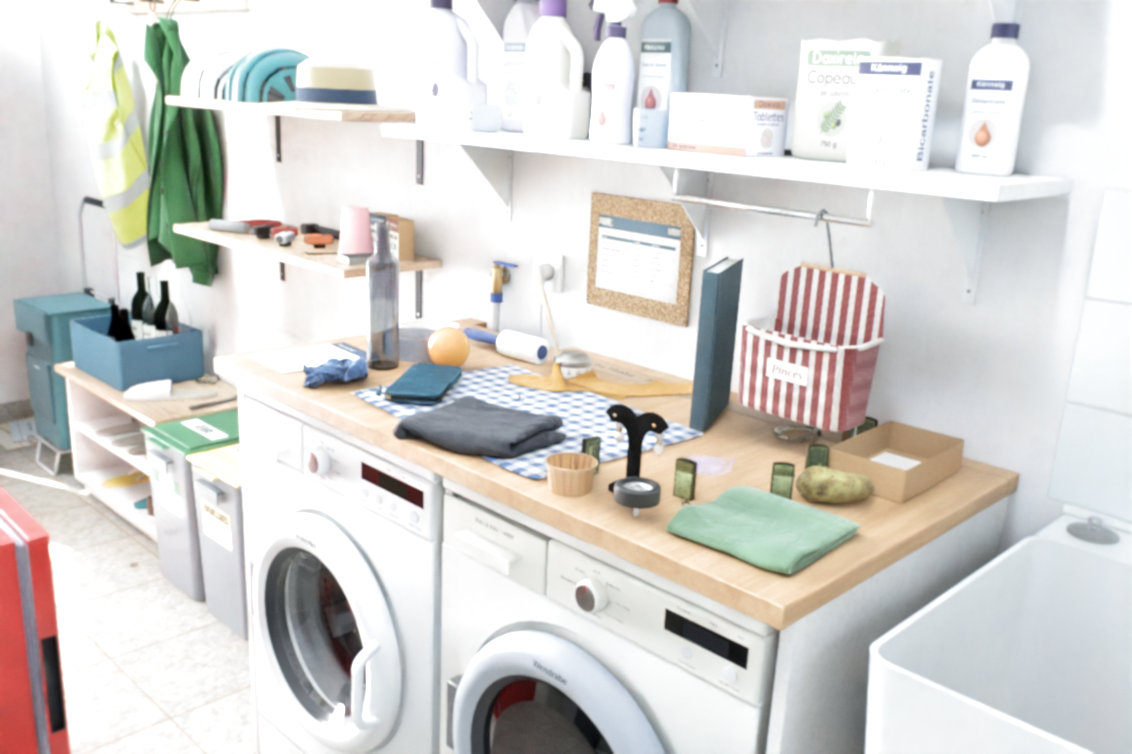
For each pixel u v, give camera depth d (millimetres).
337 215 2743
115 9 3487
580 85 1836
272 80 2464
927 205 1589
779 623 1116
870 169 1422
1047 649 1437
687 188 1830
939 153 1562
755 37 1754
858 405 1504
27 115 4043
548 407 1750
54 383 3584
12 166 4046
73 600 2842
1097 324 1435
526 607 1484
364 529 1761
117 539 3224
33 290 4206
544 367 2011
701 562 1205
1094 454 1466
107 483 3443
